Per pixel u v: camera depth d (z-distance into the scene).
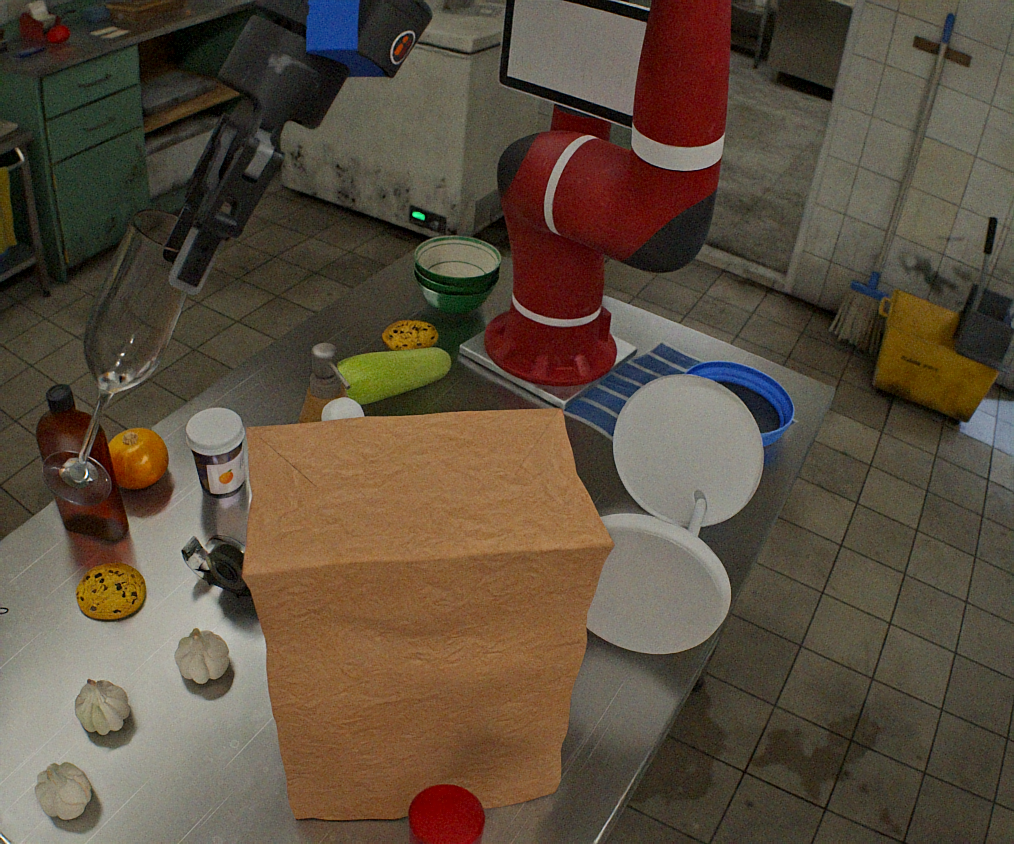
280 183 3.694
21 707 0.814
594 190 1.040
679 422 1.103
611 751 0.873
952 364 2.656
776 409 1.344
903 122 2.760
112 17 2.899
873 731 1.842
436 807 0.592
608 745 0.878
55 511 1.038
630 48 1.033
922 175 2.822
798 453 1.279
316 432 0.671
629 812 1.662
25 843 0.695
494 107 3.085
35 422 2.362
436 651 0.647
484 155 3.170
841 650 2.025
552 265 1.237
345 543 0.583
